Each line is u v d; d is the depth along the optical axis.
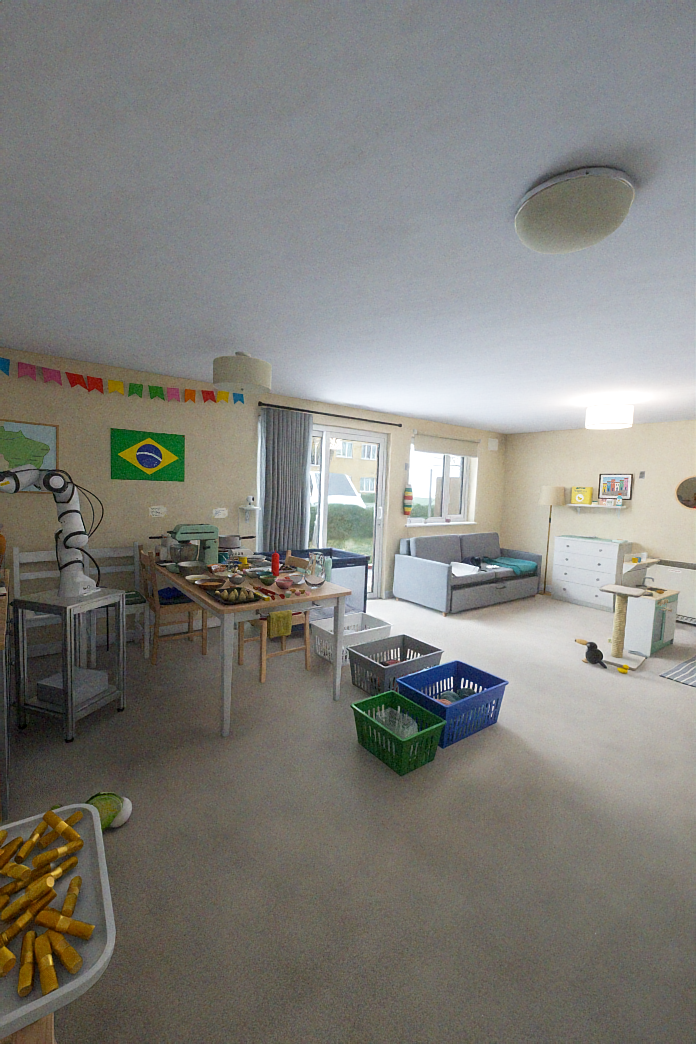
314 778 2.147
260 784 2.089
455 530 6.370
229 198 1.400
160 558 3.592
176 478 3.963
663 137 1.099
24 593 3.371
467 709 2.498
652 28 0.844
